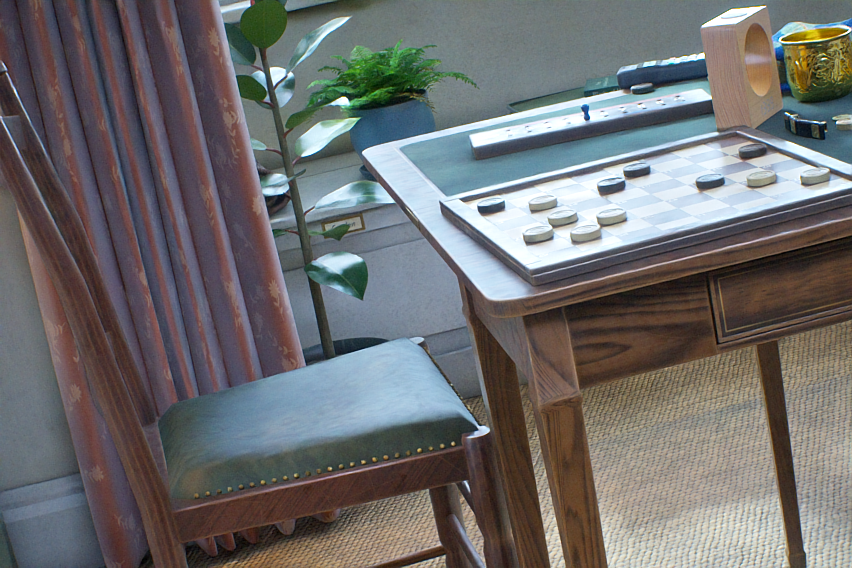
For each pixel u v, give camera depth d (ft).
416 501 10.602
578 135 7.482
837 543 8.972
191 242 10.144
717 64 7.012
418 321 11.949
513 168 7.214
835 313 5.855
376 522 10.419
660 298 5.727
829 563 8.783
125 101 9.635
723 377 11.540
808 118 7.060
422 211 6.826
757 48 7.247
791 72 7.300
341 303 11.831
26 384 10.288
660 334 5.755
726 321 5.779
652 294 5.719
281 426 7.559
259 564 10.162
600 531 5.869
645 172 6.536
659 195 6.218
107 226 10.031
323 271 10.491
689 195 6.141
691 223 5.730
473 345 6.847
